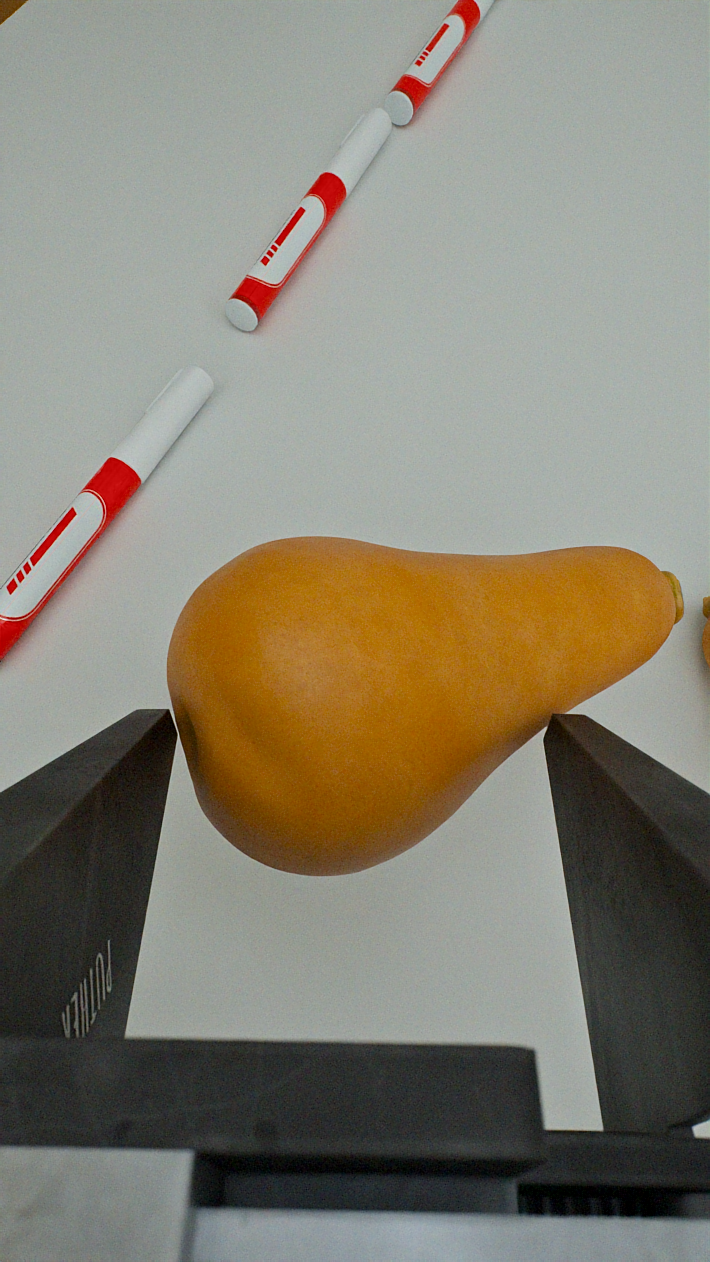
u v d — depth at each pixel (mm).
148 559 288
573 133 380
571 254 349
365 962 235
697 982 88
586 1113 220
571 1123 219
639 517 296
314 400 316
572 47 406
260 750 132
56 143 375
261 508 296
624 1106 111
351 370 323
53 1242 50
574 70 399
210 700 137
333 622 131
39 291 338
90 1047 57
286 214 357
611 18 416
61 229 353
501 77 396
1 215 356
